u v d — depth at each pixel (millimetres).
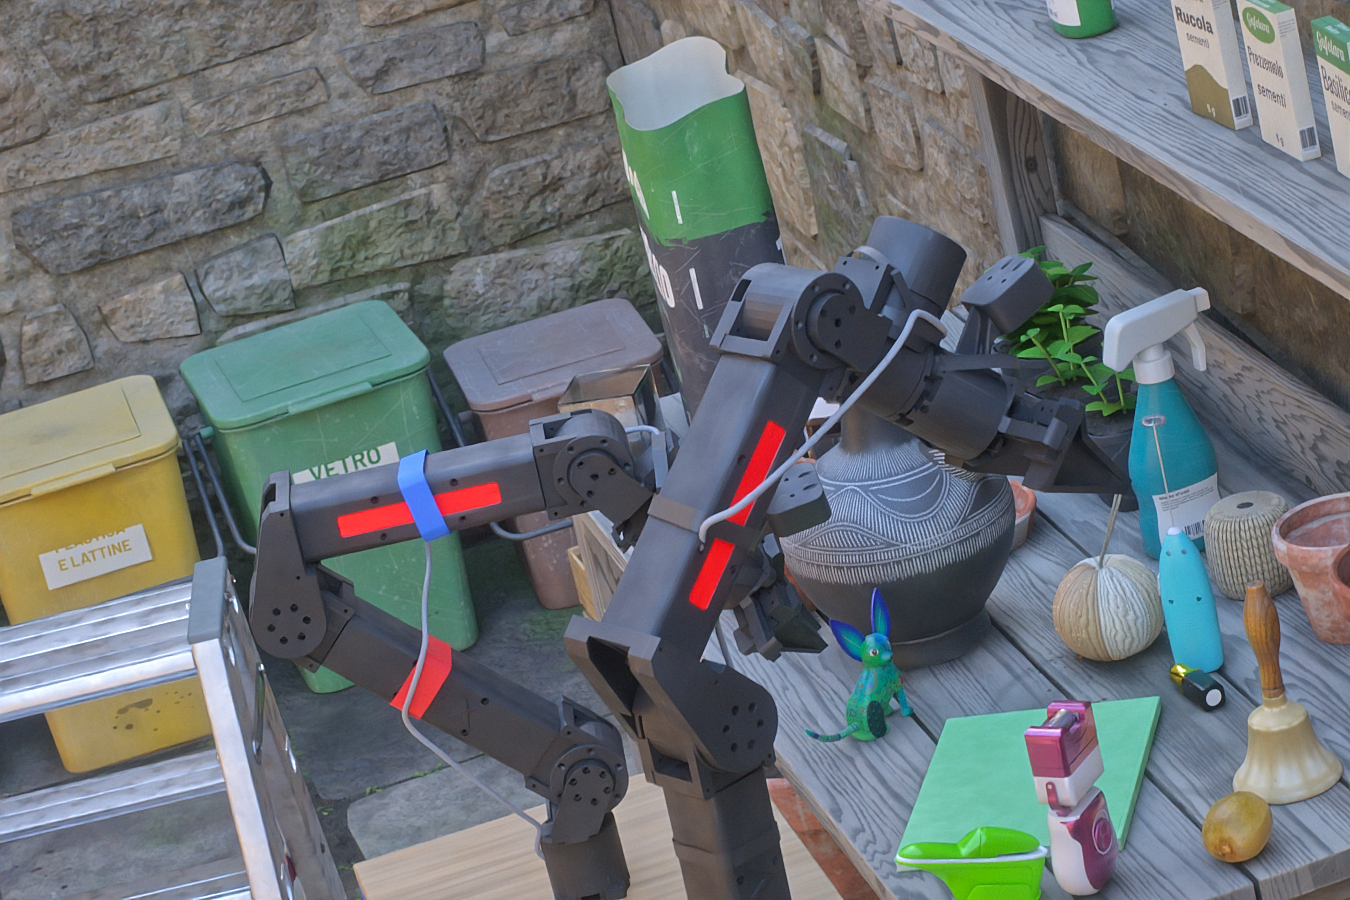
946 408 2509
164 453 5496
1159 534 3316
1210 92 3025
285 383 5592
